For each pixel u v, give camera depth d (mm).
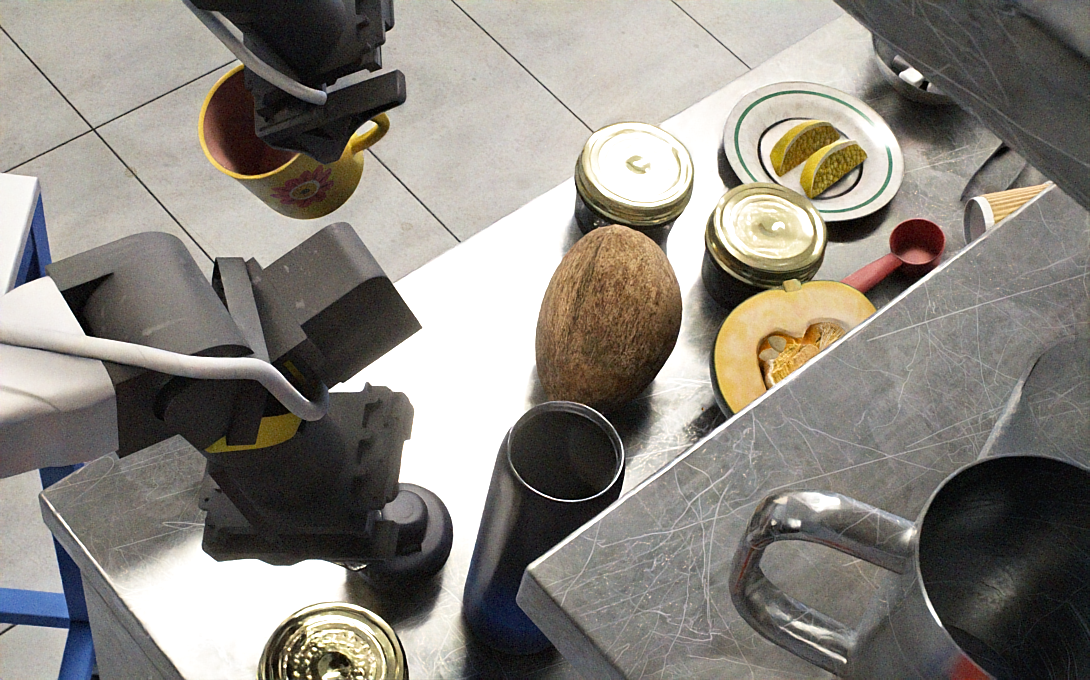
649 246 1152
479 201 2416
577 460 980
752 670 577
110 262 687
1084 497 518
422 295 1218
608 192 1207
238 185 2372
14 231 1172
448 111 2508
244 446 760
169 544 1077
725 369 1148
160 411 684
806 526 497
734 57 2656
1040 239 710
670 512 609
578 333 1117
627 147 1236
